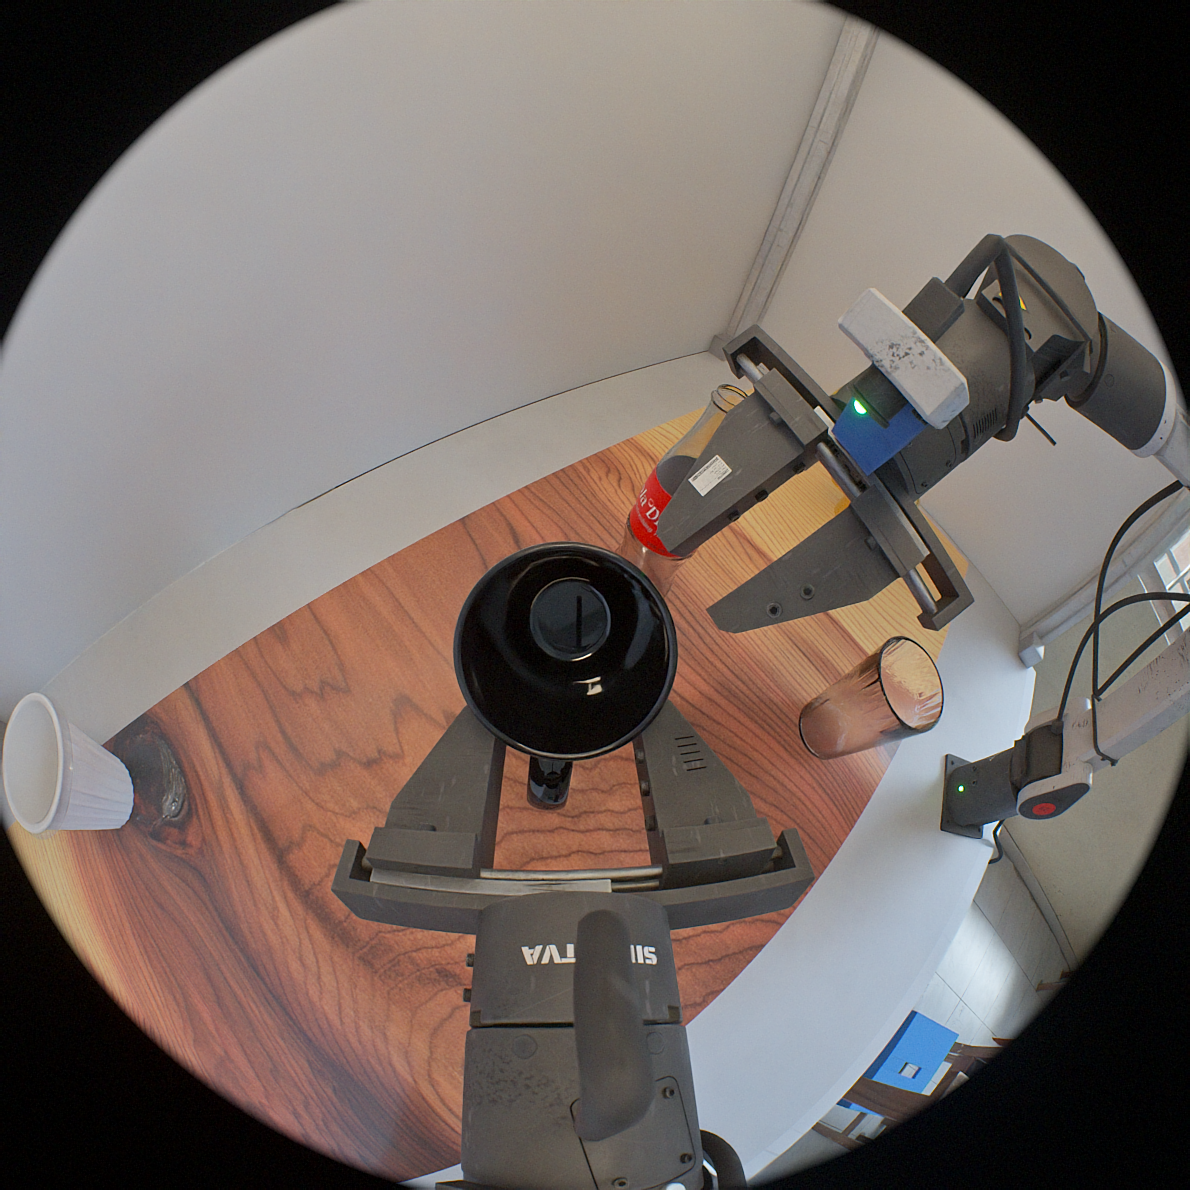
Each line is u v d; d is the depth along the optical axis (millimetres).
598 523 442
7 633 156
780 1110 158
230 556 351
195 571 334
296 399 310
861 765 349
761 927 264
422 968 216
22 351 84
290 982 181
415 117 180
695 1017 218
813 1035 206
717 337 670
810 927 267
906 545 138
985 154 204
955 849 310
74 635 237
